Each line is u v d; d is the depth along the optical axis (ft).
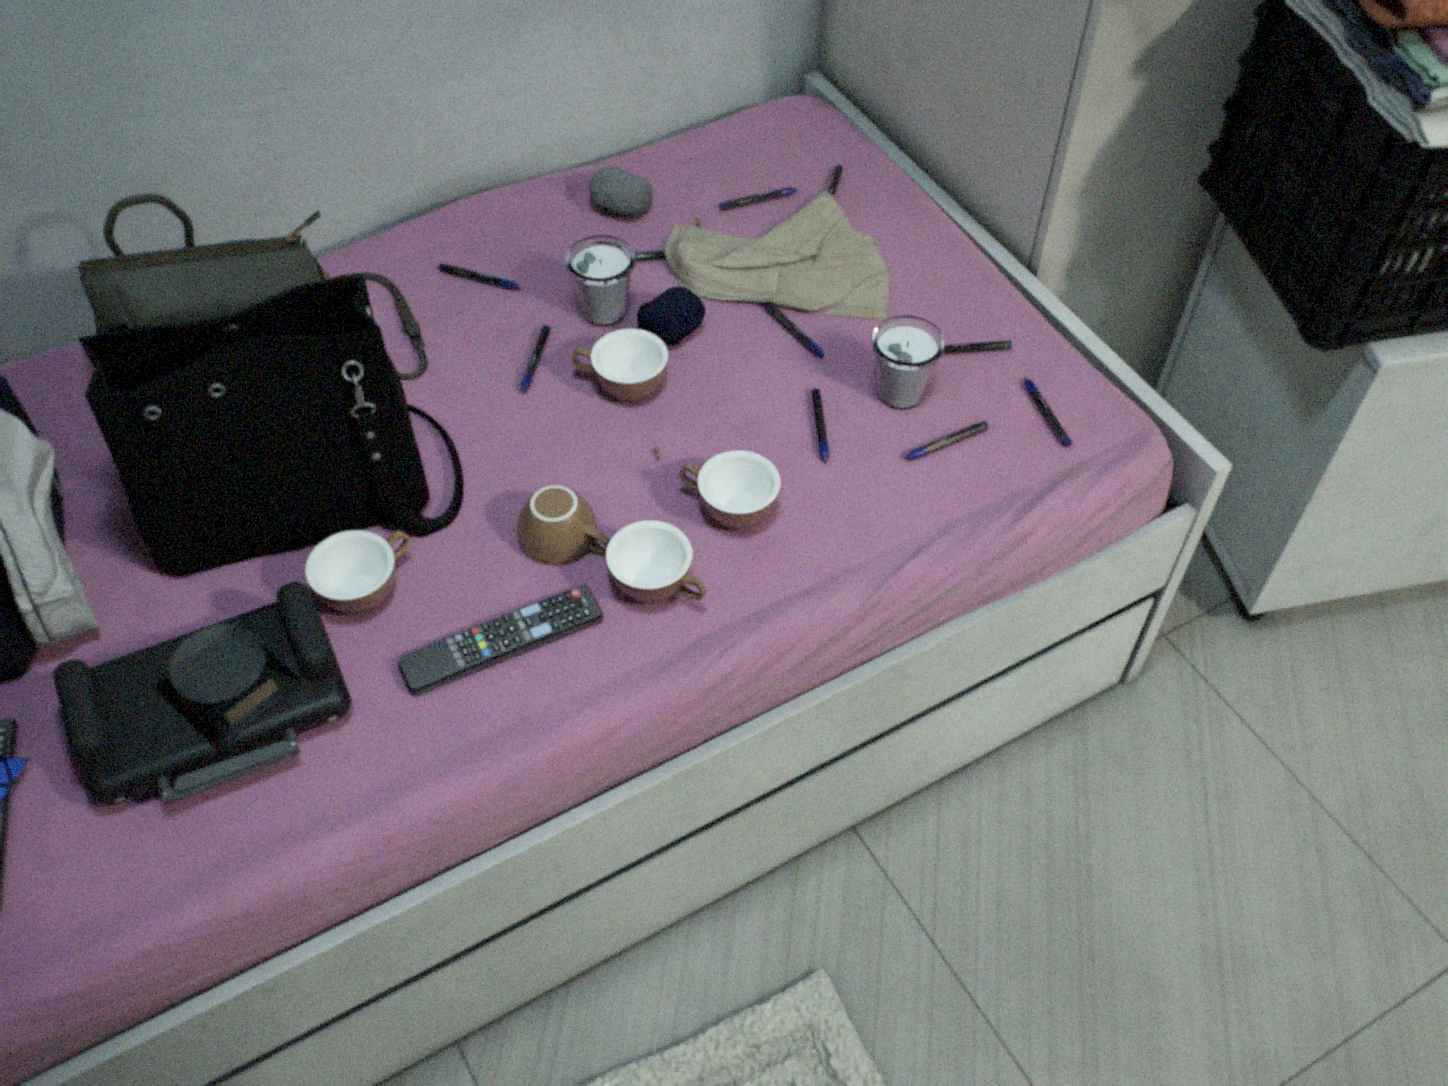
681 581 5.084
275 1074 5.155
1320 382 6.104
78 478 5.544
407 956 5.036
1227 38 5.963
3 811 4.604
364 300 4.982
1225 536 7.149
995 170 6.429
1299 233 5.599
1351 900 6.298
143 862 4.552
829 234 6.506
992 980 6.045
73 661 4.687
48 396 5.812
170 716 4.700
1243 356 6.698
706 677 5.018
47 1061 4.422
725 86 7.221
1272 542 6.708
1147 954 6.128
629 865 5.584
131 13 5.427
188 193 6.085
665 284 6.299
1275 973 6.085
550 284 6.286
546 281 6.297
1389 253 5.251
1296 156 5.580
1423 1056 5.875
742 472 5.486
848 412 5.834
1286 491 6.514
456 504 5.461
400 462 5.177
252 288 5.432
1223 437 7.009
